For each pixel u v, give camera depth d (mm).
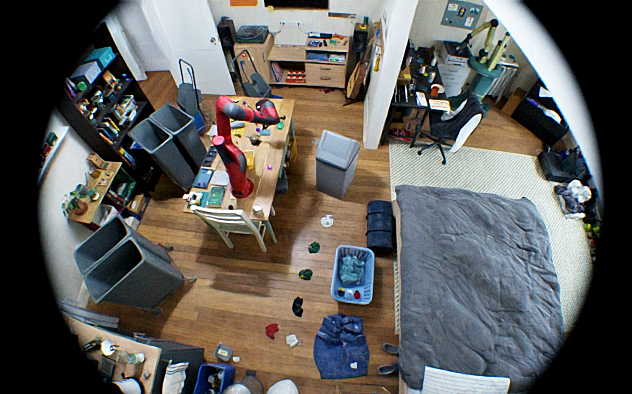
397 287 2465
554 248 2641
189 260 2589
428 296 1827
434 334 1708
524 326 1699
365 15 3152
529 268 1928
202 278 2498
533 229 2067
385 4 2481
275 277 2513
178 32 3025
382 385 2039
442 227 2077
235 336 2235
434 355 1643
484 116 3367
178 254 2619
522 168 3231
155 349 1396
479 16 2993
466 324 1671
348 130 3524
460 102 3326
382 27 2624
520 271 1901
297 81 3876
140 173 2941
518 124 3666
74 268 2190
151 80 4197
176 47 3228
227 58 4055
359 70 3293
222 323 2289
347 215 2861
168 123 2677
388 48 2156
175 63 3454
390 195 2996
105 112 2152
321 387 2036
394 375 2077
